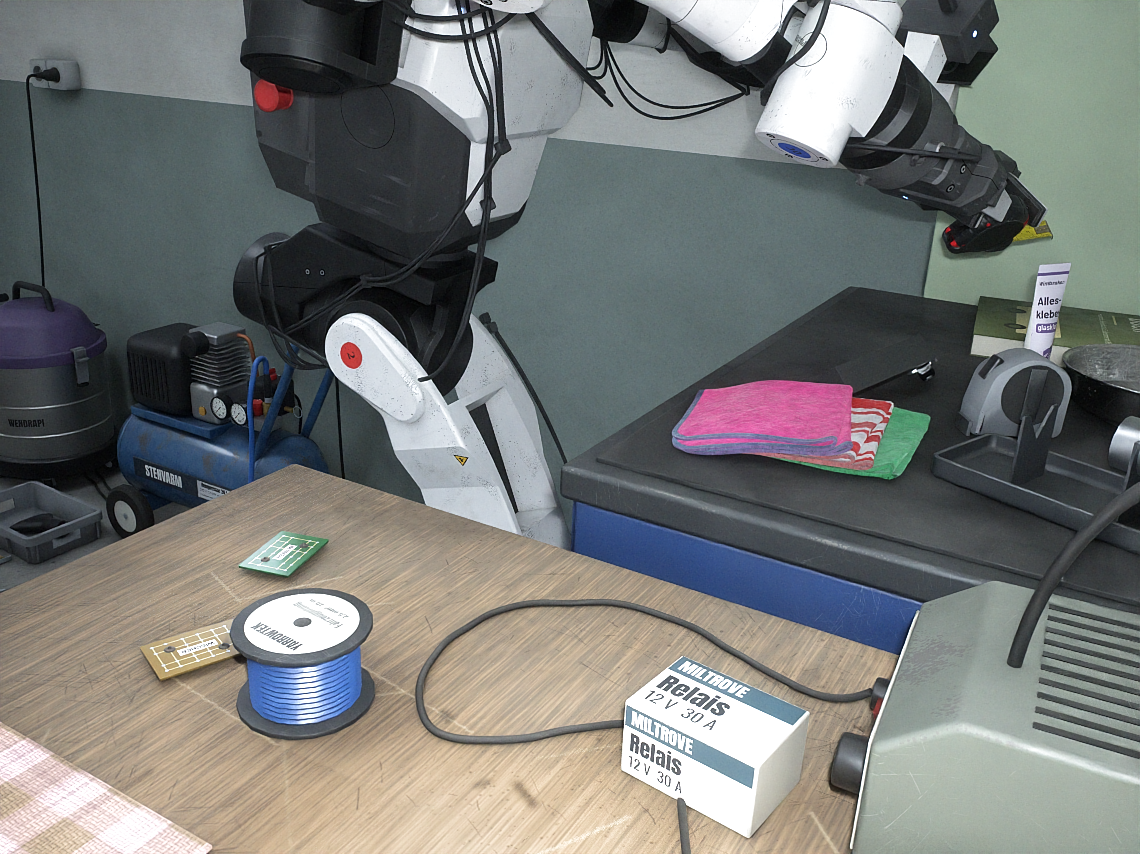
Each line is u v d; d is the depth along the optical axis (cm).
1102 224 118.0
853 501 67.4
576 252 208.2
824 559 63.7
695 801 47.0
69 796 46.0
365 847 44.3
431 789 47.8
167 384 237.7
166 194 264.6
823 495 68.1
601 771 49.5
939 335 106.1
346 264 112.9
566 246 209.0
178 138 256.4
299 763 49.1
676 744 46.8
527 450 122.4
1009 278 124.7
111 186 274.5
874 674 58.0
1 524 244.7
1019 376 77.1
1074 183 118.2
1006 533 64.0
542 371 221.1
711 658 58.8
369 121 99.3
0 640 57.4
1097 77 114.1
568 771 49.4
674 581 70.4
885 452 73.3
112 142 269.2
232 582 64.3
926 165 81.5
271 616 52.5
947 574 60.1
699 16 67.7
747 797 45.0
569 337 215.0
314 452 239.3
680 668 50.6
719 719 47.0
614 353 210.6
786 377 91.0
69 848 43.2
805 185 180.8
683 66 185.6
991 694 40.9
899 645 63.3
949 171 83.3
